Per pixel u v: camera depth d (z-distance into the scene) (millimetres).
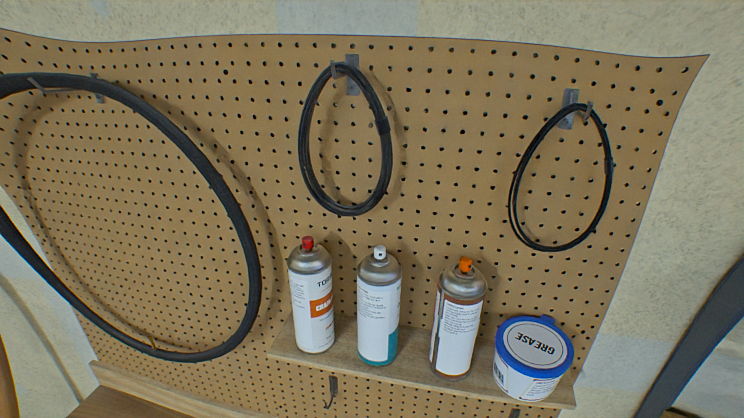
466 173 545
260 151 603
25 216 823
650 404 663
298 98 549
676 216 525
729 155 475
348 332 687
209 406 1020
